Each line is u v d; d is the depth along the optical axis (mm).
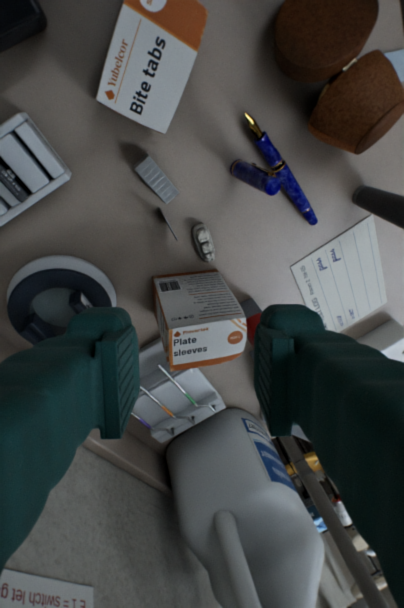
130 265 282
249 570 312
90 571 254
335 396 76
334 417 77
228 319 239
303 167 275
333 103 211
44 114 204
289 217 299
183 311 245
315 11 190
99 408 111
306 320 126
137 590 291
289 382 110
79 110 208
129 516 343
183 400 398
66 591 221
